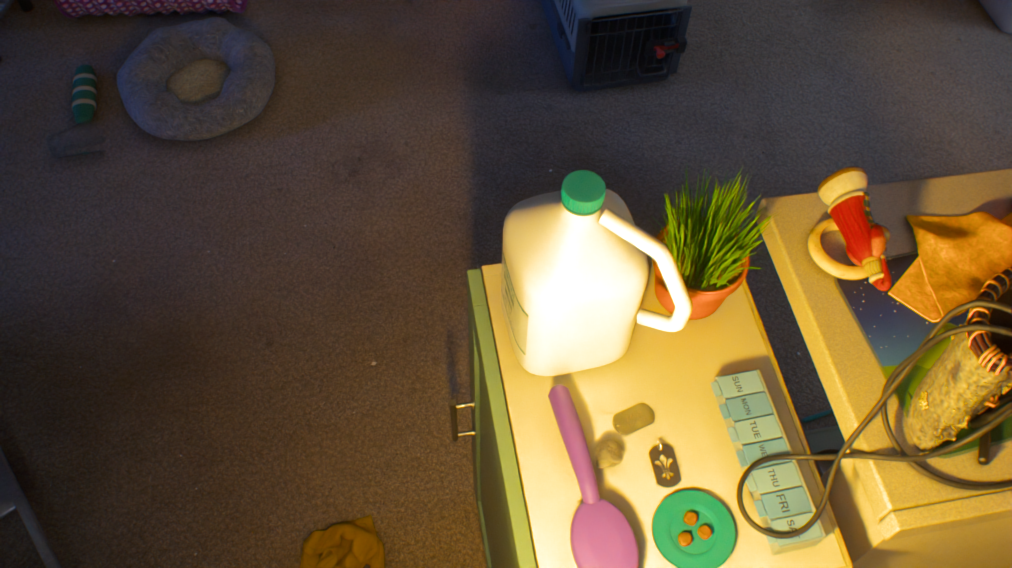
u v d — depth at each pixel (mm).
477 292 1103
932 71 2530
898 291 991
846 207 994
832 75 2508
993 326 754
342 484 1810
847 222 992
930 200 1069
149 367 1947
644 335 1072
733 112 2417
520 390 1027
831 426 1901
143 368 1946
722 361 1054
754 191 2264
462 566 1724
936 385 843
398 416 1897
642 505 954
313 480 1814
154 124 2233
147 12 2514
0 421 1867
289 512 1775
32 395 1903
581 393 1027
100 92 2409
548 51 2534
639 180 2275
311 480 1813
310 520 1767
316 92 2424
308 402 1910
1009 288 809
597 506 919
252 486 1803
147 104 2220
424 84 2449
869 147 2359
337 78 2455
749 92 2462
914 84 2498
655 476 970
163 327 2004
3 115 2356
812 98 2455
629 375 1041
